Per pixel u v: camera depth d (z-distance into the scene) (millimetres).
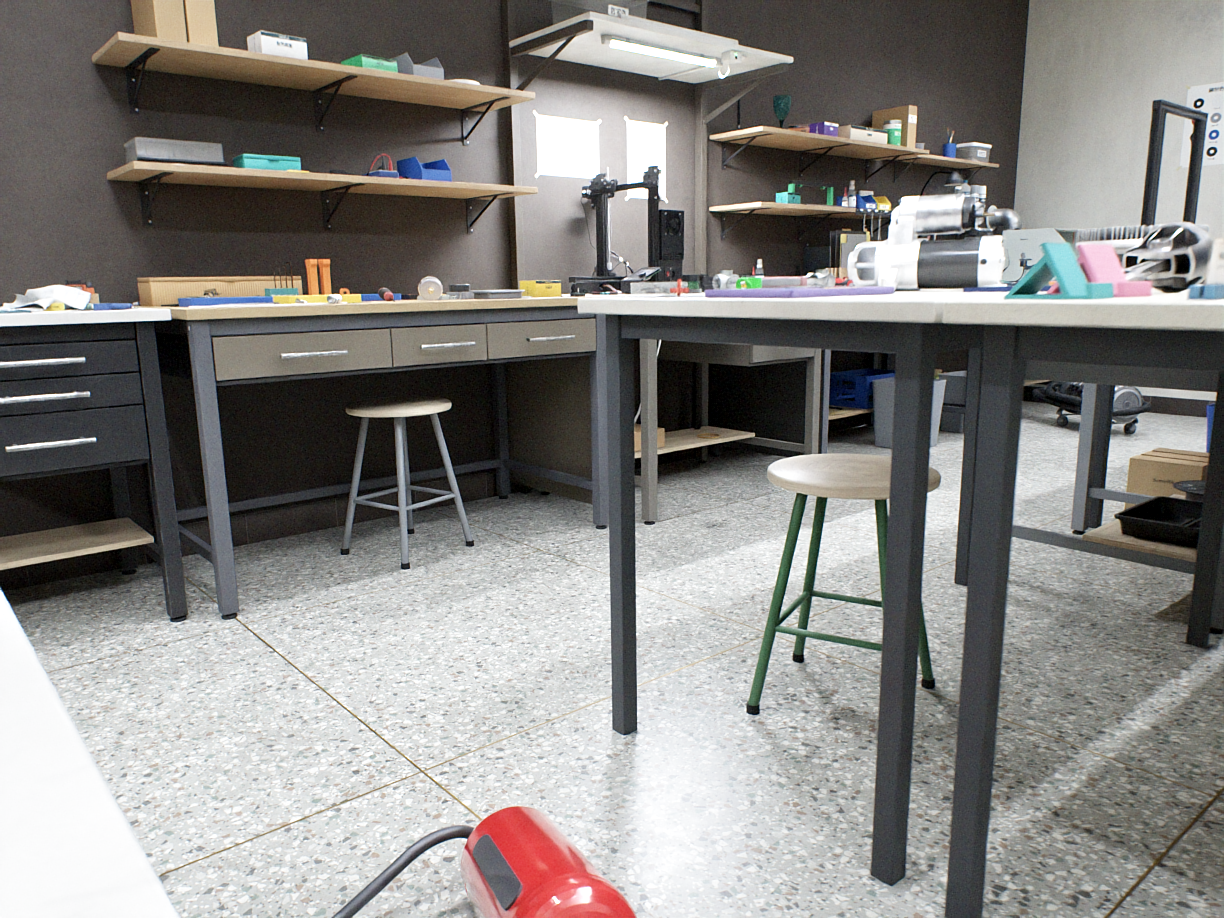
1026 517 3044
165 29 2306
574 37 2923
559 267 3503
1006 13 5309
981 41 5181
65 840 112
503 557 2696
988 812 1115
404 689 1828
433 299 2509
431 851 1305
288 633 2133
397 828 1361
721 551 2720
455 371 3273
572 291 3403
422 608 2283
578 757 1556
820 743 1590
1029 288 997
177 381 2671
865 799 1417
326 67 2521
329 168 2869
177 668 1947
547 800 1429
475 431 3366
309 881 1244
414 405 2626
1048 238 5086
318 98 2811
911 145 4480
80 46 2394
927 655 1776
